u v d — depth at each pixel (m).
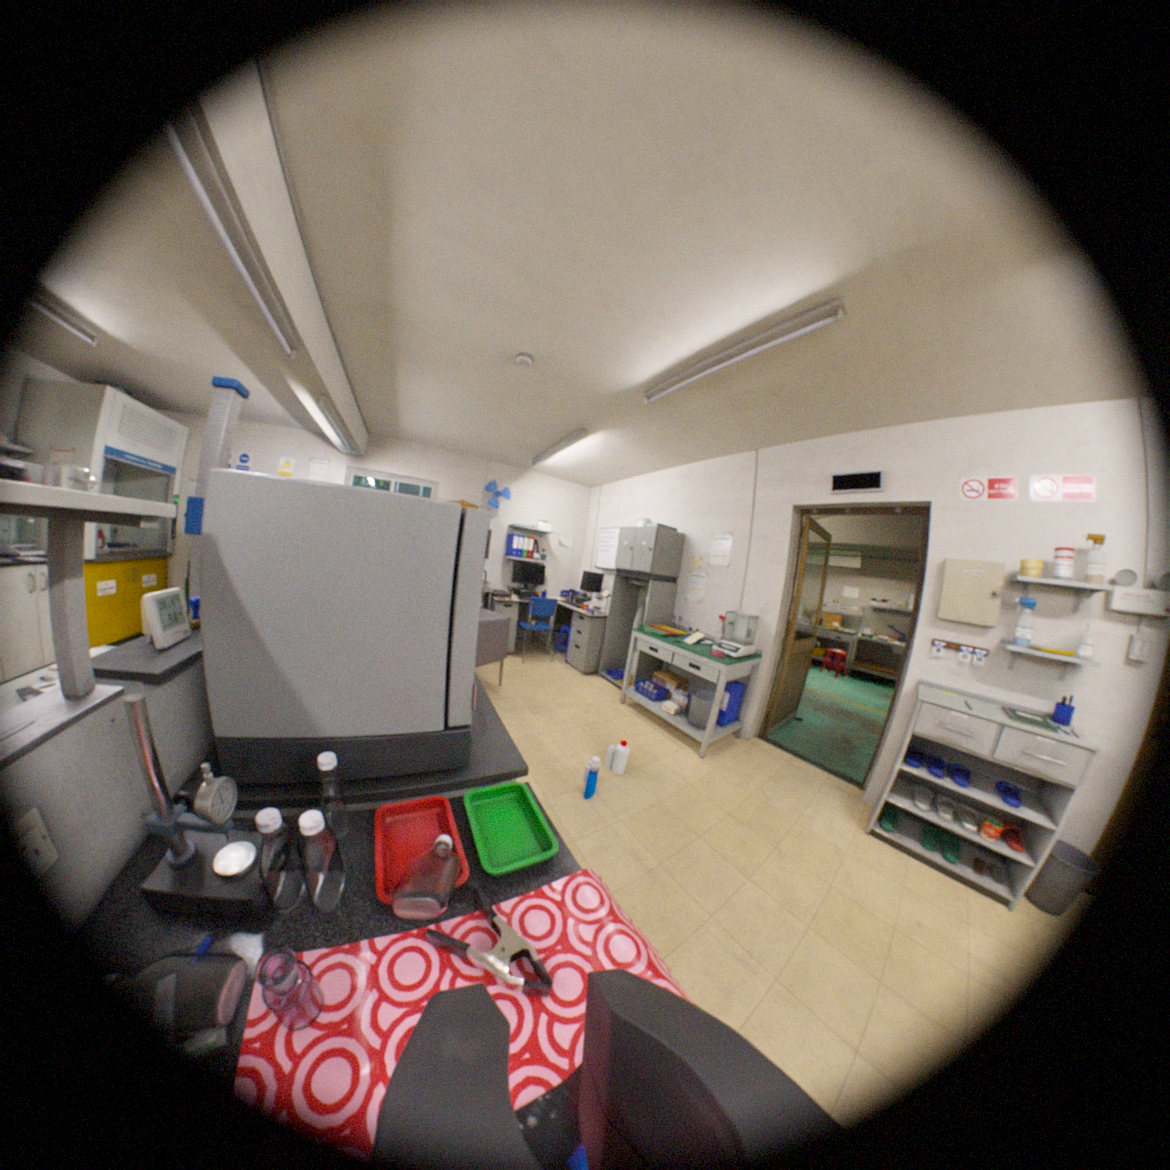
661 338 1.279
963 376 0.785
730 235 0.669
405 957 0.213
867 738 2.080
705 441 2.360
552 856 0.408
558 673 3.298
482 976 0.212
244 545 0.340
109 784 0.167
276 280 0.654
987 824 0.631
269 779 0.374
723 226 0.645
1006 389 0.701
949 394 0.921
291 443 2.534
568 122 0.409
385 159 0.471
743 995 0.488
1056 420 0.602
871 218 0.440
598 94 0.335
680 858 1.060
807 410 1.540
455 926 0.267
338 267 0.859
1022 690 0.745
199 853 0.202
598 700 2.724
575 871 0.383
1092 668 0.493
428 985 0.190
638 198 0.613
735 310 0.991
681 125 0.381
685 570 2.925
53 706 0.129
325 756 0.359
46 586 0.761
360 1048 0.113
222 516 0.317
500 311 1.212
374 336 1.367
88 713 0.158
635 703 2.738
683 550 2.966
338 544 0.418
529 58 0.259
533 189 0.613
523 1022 0.170
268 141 0.304
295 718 0.400
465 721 0.572
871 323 0.793
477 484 3.727
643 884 0.930
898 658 3.808
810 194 0.454
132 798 0.196
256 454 2.353
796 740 2.120
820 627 4.611
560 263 0.914
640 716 2.479
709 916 0.776
